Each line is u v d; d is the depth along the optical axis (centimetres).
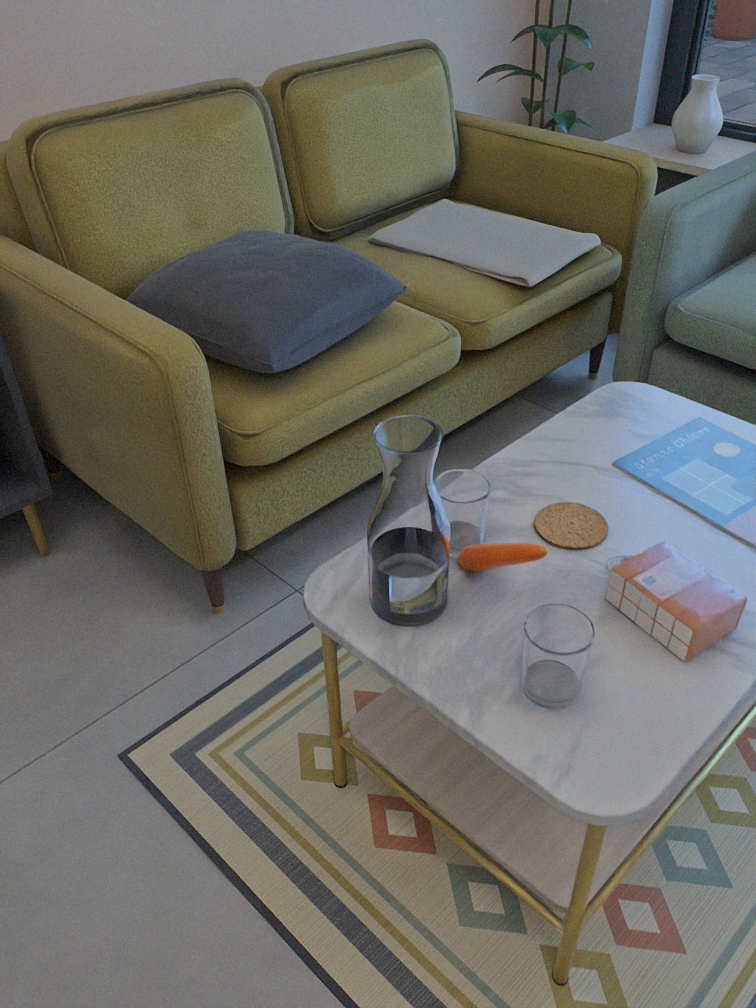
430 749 122.0
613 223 204.3
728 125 255.9
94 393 141.7
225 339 144.2
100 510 191.1
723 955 113.0
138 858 125.4
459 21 240.5
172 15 182.0
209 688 150.4
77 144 154.4
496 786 117.1
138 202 163.6
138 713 146.3
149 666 154.6
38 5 162.8
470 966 112.3
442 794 116.2
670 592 99.7
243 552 179.2
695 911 117.6
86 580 173.0
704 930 115.6
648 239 174.7
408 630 102.7
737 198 185.9
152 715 145.9
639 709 93.0
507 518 119.4
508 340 191.5
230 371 153.4
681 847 125.1
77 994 110.6
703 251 185.2
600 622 103.4
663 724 91.4
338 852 125.2
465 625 103.3
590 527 116.7
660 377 190.1
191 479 137.0
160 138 163.3
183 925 117.5
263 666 153.6
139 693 149.7
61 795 133.8
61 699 148.9
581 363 241.7
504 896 119.6
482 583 109.1
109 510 191.1
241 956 114.1
